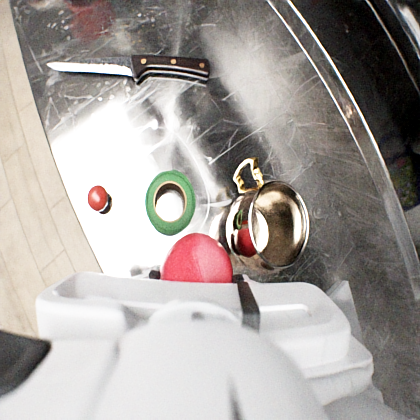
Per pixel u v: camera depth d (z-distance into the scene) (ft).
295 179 1.129
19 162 3.126
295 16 0.816
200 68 1.025
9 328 2.670
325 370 0.284
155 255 0.892
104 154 0.892
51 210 3.214
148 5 1.067
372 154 0.829
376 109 0.842
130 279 0.472
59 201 3.281
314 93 0.966
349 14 0.943
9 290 2.777
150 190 0.847
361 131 0.830
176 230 0.847
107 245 0.844
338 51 0.828
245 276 0.656
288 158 1.137
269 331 0.318
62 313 0.257
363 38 0.935
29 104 3.300
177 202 0.949
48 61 0.867
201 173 0.997
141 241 0.885
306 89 0.996
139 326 0.300
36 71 0.843
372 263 1.099
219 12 1.187
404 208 0.800
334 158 1.051
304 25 0.806
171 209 0.938
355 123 0.839
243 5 1.025
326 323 0.332
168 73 1.015
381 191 0.863
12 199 3.010
